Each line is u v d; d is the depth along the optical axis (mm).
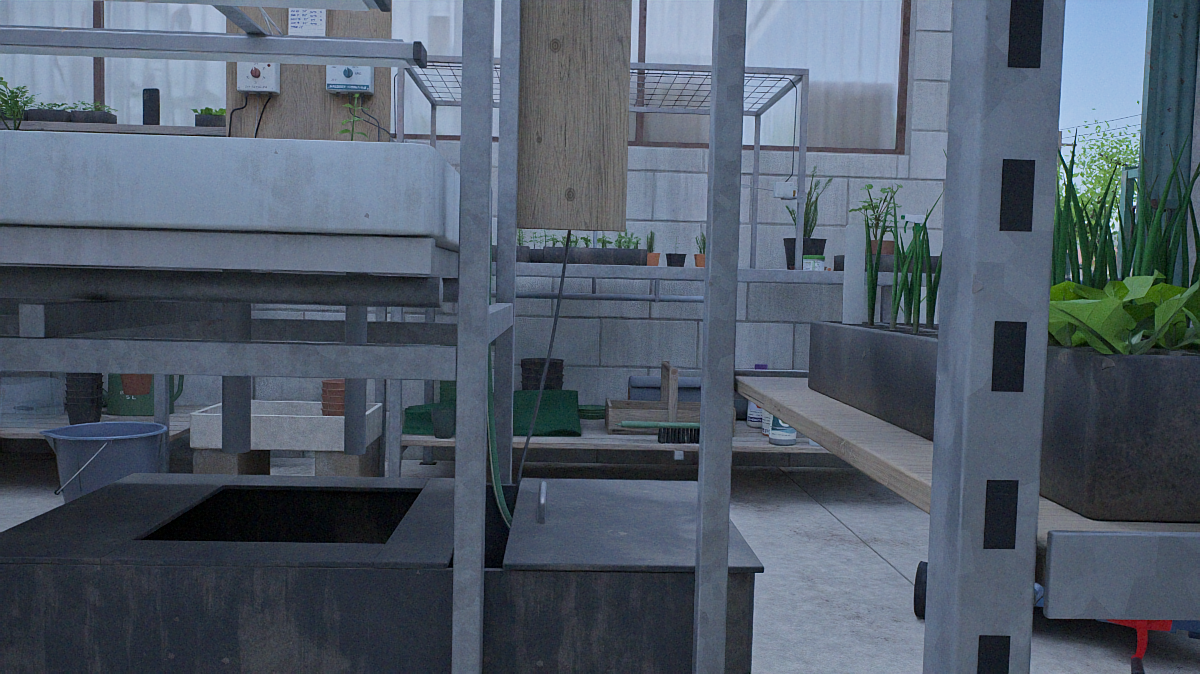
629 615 1223
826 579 2418
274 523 1709
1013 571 300
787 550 2676
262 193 1006
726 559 843
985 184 292
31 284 1236
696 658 848
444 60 2958
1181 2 4067
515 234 1740
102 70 3800
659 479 3608
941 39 3850
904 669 1855
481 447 1132
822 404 662
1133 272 747
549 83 1759
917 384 530
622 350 3875
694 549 1292
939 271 697
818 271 3030
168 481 1638
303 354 1119
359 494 1712
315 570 1203
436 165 1058
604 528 1391
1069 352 358
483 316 1123
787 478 3690
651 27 3910
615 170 1774
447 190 1161
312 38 1559
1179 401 335
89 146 996
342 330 1739
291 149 1004
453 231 1234
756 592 2300
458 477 1133
